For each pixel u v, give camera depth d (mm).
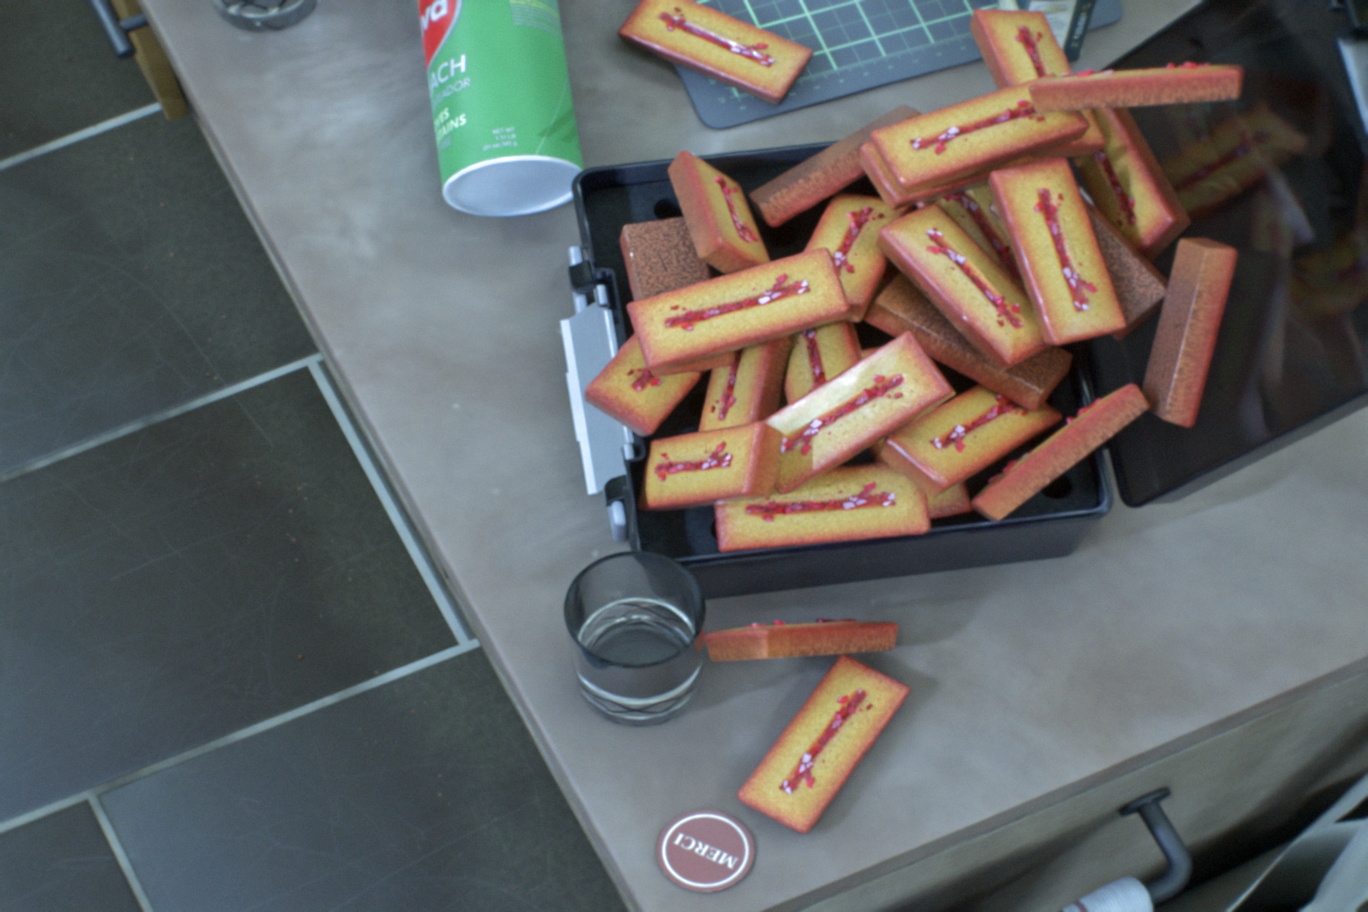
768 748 1295
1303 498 1341
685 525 1278
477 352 1370
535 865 2182
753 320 1234
